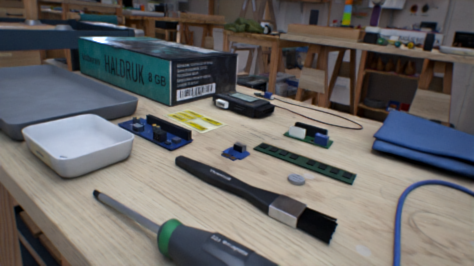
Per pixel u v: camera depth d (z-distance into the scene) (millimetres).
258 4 4539
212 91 638
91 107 497
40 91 556
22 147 351
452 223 286
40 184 285
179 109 539
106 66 658
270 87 1802
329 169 363
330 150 425
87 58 704
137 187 295
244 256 173
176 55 573
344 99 3352
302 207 269
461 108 3112
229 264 171
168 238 204
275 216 266
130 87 614
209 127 466
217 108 566
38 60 3290
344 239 250
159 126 413
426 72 1362
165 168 335
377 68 3150
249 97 576
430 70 1351
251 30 1876
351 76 2160
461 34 1680
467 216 299
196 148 391
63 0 2014
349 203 302
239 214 269
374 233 261
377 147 420
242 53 4660
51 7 3504
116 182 300
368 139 481
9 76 617
